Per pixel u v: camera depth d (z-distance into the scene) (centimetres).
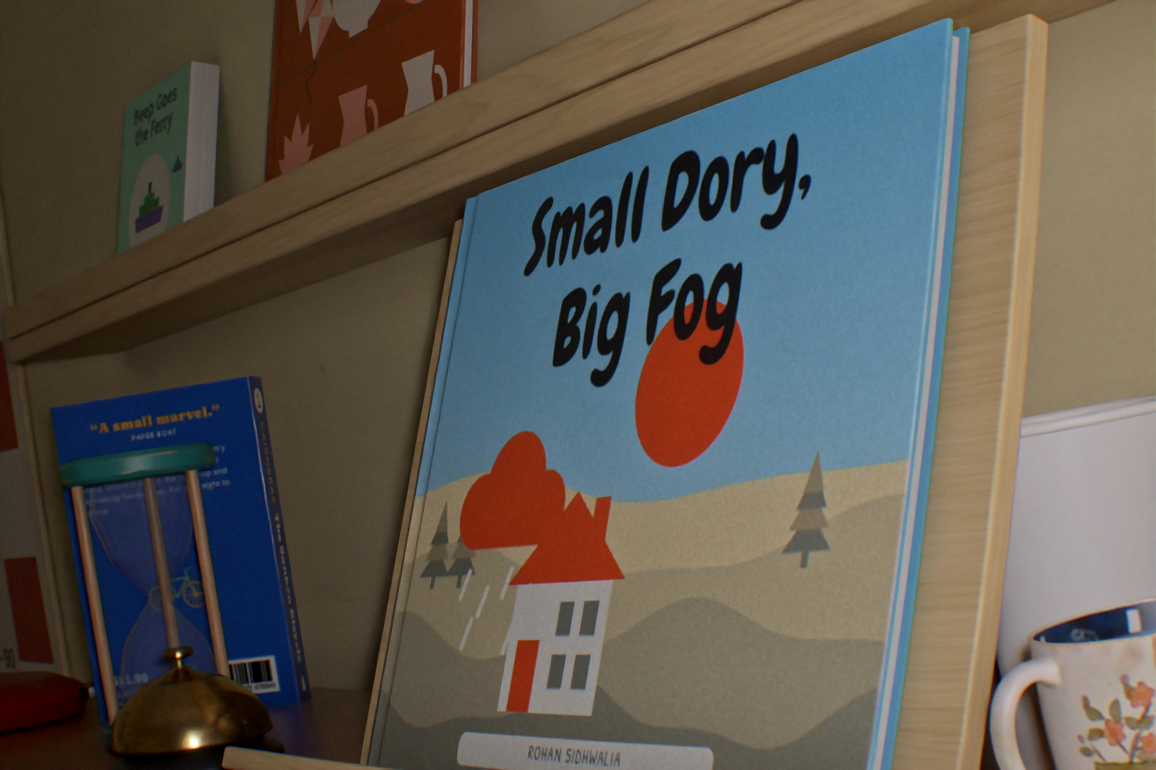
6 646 179.2
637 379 63.9
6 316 142.3
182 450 100.3
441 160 87.3
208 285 110.7
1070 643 42.4
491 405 71.9
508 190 75.7
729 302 60.7
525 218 73.8
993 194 52.7
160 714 84.4
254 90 124.5
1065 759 43.0
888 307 53.8
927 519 51.2
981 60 54.7
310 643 124.0
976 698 47.8
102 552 113.7
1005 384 50.2
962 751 47.3
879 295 54.3
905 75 56.1
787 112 60.9
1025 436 54.3
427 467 75.0
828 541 53.0
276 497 113.9
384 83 99.2
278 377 124.7
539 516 66.6
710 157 64.0
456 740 66.8
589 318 67.7
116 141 145.6
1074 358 68.3
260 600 111.6
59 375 160.8
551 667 63.1
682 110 75.2
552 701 62.4
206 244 109.9
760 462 56.8
